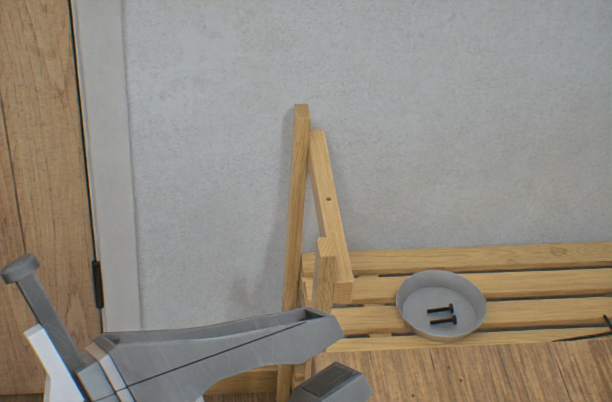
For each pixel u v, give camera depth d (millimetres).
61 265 1521
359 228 1533
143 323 1614
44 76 1311
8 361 1640
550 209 1549
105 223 1459
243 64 1328
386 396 794
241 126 1391
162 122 1373
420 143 1442
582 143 1473
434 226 1546
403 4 1296
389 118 1408
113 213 1446
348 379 407
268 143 1414
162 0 1257
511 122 1435
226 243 1524
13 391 1687
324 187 1289
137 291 1548
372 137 1426
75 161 1402
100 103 1327
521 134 1450
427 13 1308
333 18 1298
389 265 1492
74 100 1338
